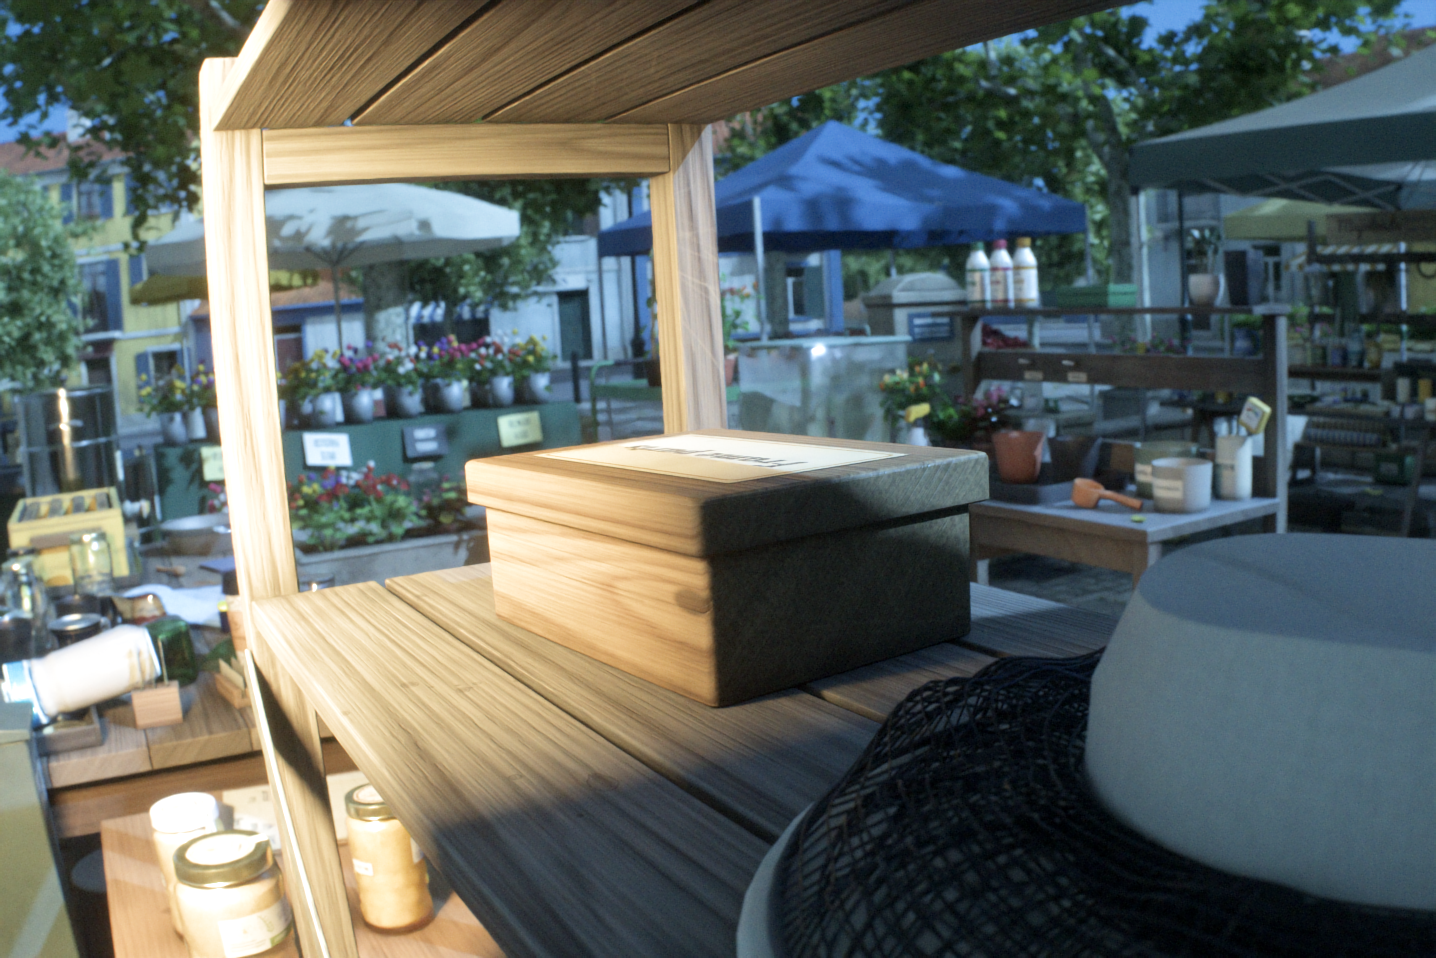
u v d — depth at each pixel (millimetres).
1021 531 2897
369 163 707
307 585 1956
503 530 603
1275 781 211
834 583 495
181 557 2776
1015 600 606
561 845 349
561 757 422
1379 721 201
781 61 618
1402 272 7659
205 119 654
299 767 726
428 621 629
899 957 216
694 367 844
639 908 308
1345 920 187
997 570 6021
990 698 308
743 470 512
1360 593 277
